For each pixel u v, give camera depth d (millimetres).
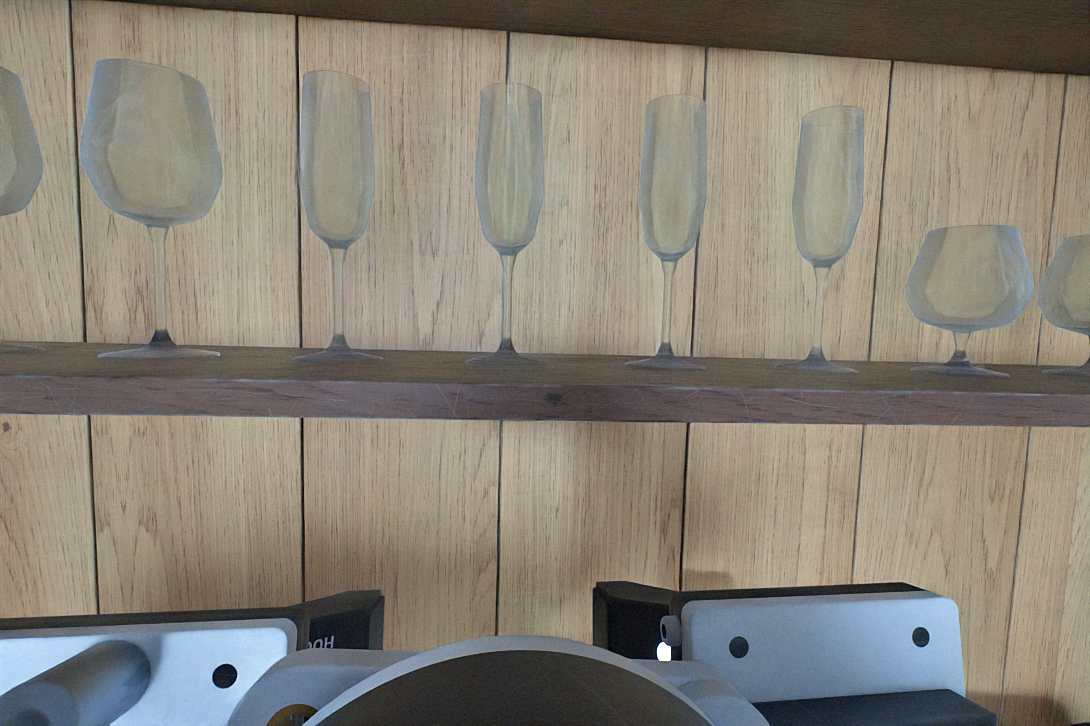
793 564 620
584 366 445
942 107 588
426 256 554
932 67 583
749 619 82
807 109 575
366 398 320
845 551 624
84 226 524
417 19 524
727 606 82
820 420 346
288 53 526
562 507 590
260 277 542
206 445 552
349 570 576
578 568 598
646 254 574
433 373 366
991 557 641
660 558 605
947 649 86
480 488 581
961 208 600
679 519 603
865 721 75
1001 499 636
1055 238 613
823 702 80
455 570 586
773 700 81
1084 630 661
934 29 513
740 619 81
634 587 143
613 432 588
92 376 307
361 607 123
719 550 611
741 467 604
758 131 573
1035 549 646
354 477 568
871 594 88
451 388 324
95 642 69
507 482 583
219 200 533
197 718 70
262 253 540
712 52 561
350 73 533
